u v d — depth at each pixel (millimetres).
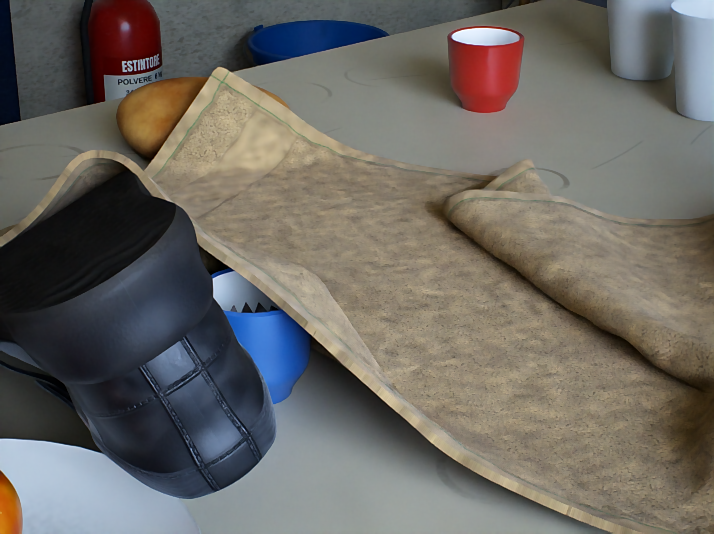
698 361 724
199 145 1006
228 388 575
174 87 1034
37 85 2996
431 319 807
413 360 764
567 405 722
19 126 1112
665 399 727
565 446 687
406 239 907
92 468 645
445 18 3668
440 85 1203
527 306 822
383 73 1233
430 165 1036
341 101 1165
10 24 2892
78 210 722
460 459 643
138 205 633
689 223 928
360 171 1013
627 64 1211
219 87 1007
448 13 3670
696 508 639
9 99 2942
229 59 3284
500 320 806
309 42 3241
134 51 2868
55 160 1045
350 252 889
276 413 724
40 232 718
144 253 548
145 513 617
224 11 3235
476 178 1001
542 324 802
